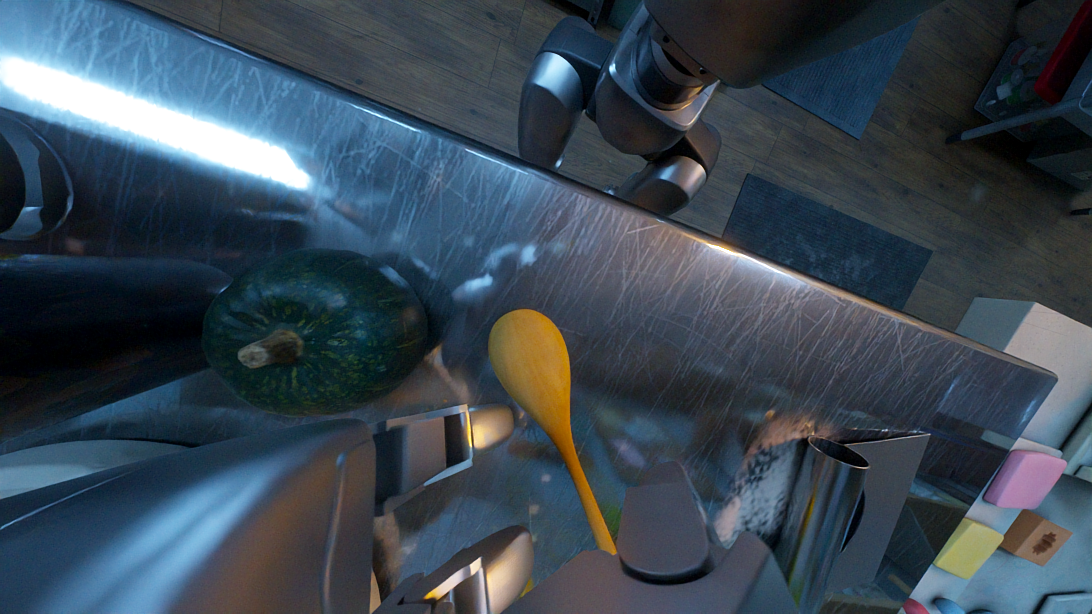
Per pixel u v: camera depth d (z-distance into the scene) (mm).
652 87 254
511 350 126
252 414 129
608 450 157
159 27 98
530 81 317
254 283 77
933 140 1133
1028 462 241
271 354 71
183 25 100
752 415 164
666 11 178
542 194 124
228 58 101
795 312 153
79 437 123
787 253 1157
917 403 178
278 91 105
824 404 169
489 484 153
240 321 76
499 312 133
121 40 97
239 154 108
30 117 98
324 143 111
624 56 258
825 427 173
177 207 109
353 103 109
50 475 102
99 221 107
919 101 1091
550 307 136
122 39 97
